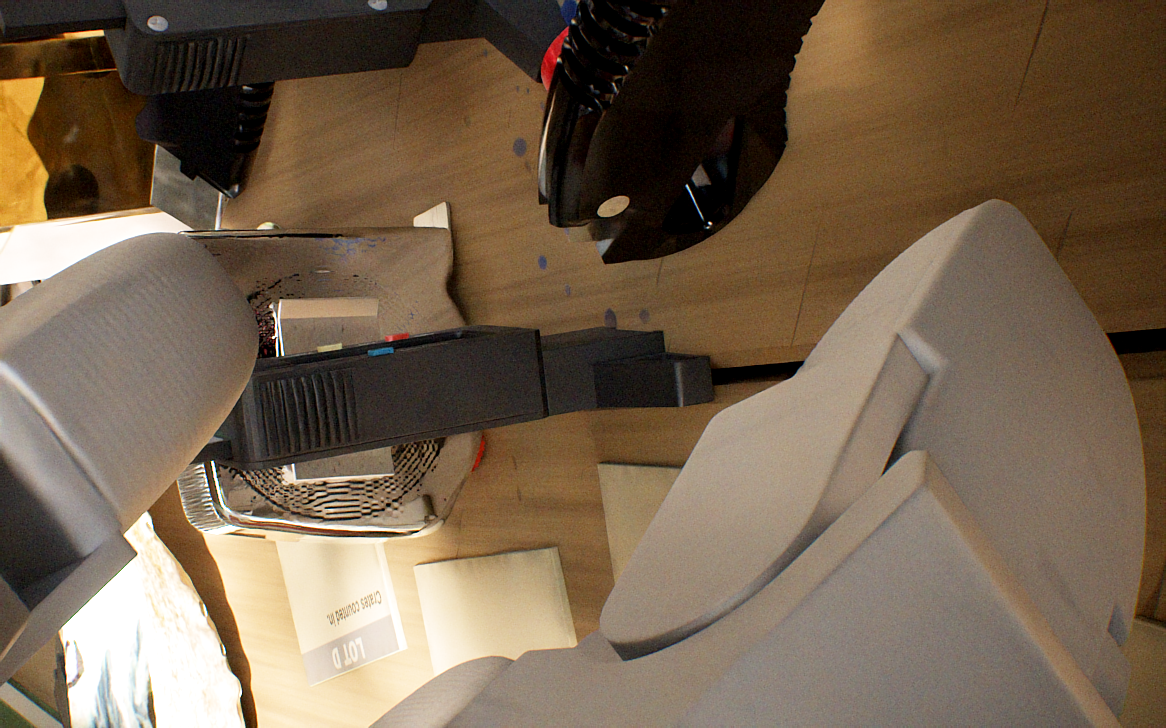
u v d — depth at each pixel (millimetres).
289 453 368
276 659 646
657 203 352
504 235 456
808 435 121
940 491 107
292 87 561
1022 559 122
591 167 336
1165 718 285
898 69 321
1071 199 290
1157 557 285
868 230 334
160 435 201
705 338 385
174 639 643
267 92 561
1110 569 131
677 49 318
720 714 101
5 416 193
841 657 103
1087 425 138
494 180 456
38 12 386
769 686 102
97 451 196
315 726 622
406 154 498
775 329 363
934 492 106
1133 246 280
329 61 410
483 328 402
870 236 334
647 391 385
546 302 442
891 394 123
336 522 455
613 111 326
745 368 650
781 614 103
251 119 560
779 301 361
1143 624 286
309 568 598
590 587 443
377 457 457
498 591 480
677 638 110
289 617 629
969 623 106
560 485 448
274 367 374
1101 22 280
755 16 318
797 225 352
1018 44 295
